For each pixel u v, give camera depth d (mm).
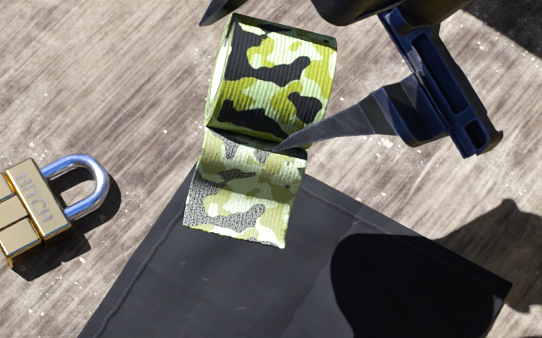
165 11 929
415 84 695
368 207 876
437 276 859
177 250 864
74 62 914
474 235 871
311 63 744
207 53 917
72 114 899
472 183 885
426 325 847
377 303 852
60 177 883
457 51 920
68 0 931
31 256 858
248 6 931
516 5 934
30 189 861
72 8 929
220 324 845
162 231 868
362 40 922
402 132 683
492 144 698
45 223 852
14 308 849
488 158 891
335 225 871
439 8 685
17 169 866
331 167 888
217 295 852
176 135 895
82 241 867
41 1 931
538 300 856
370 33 924
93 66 913
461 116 696
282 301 852
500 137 703
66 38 920
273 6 931
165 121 898
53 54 916
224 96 740
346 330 846
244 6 931
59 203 859
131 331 844
